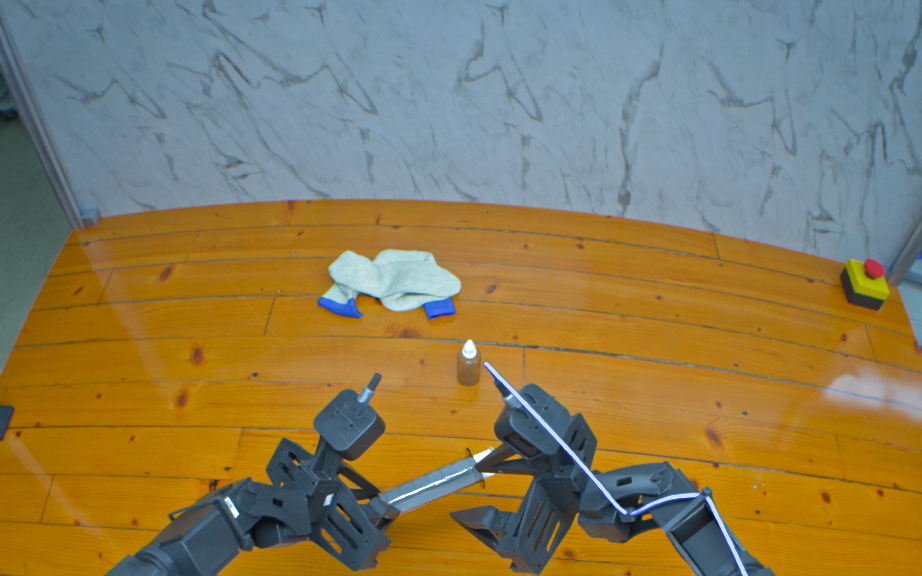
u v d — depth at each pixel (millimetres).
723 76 812
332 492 650
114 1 692
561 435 561
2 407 962
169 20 746
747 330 1042
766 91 819
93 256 1093
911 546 917
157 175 1052
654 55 801
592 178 1051
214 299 1044
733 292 1071
